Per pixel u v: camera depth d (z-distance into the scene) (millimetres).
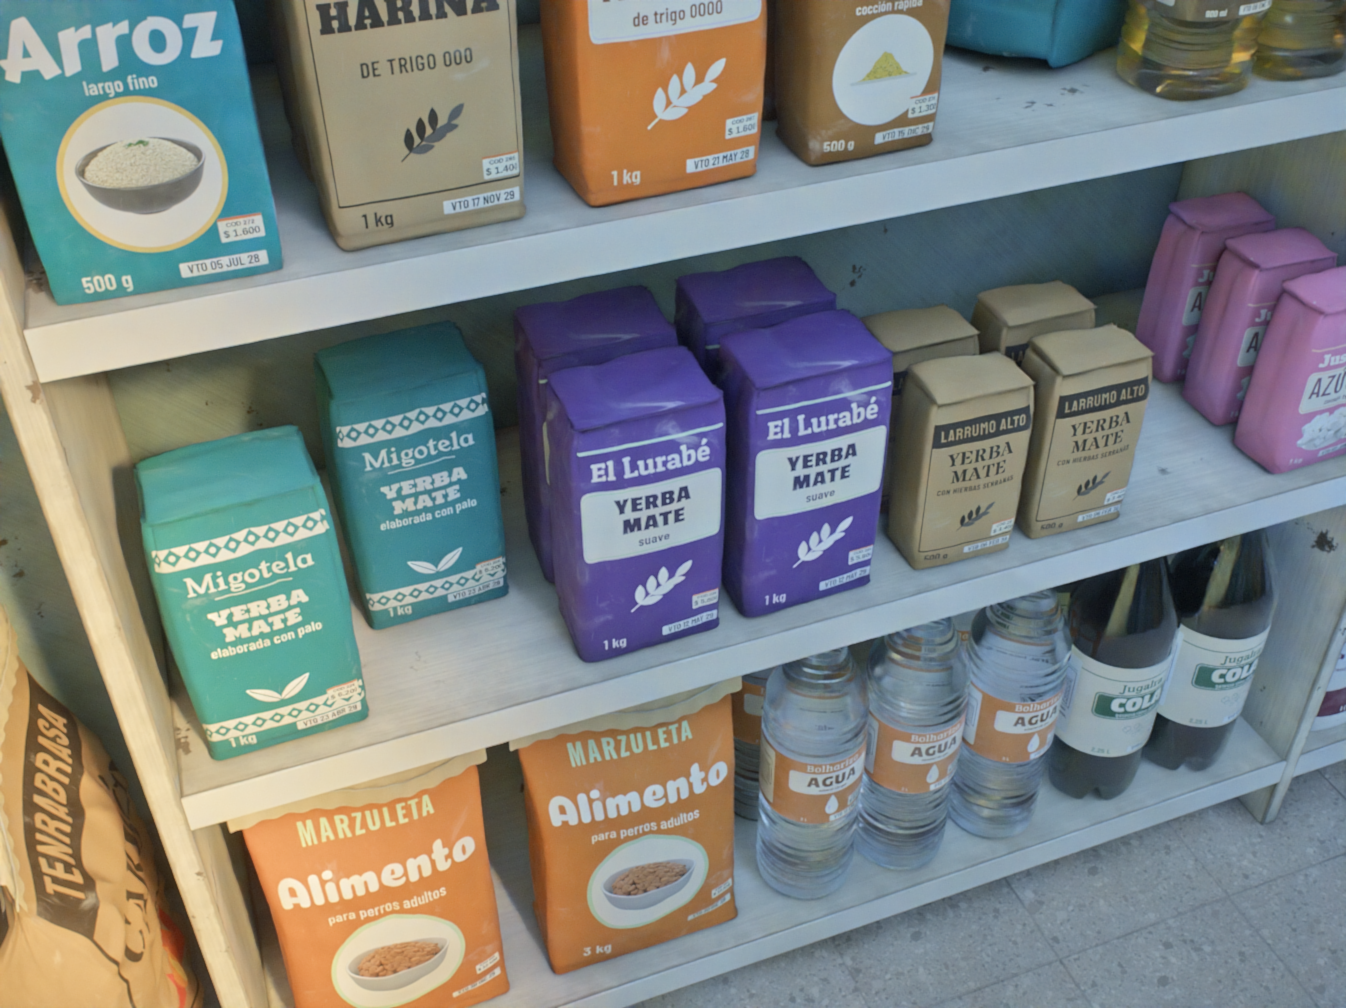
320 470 1207
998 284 1366
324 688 934
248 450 867
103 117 671
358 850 1075
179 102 678
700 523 965
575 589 973
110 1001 1040
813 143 827
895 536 1103
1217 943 1361
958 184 852
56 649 1225
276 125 905
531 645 1029
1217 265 1185
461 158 750
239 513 841
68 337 710
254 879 1325
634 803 1137
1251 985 1324
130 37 654
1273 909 1391
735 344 961
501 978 1218
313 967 1112
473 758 1092
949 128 880
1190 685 1327
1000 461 1036
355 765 955
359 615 1058
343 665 931
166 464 859
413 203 756
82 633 1225
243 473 848
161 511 824
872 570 1088
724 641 1028
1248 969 1338
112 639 825
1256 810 1475
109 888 1062
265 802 945
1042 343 1045
